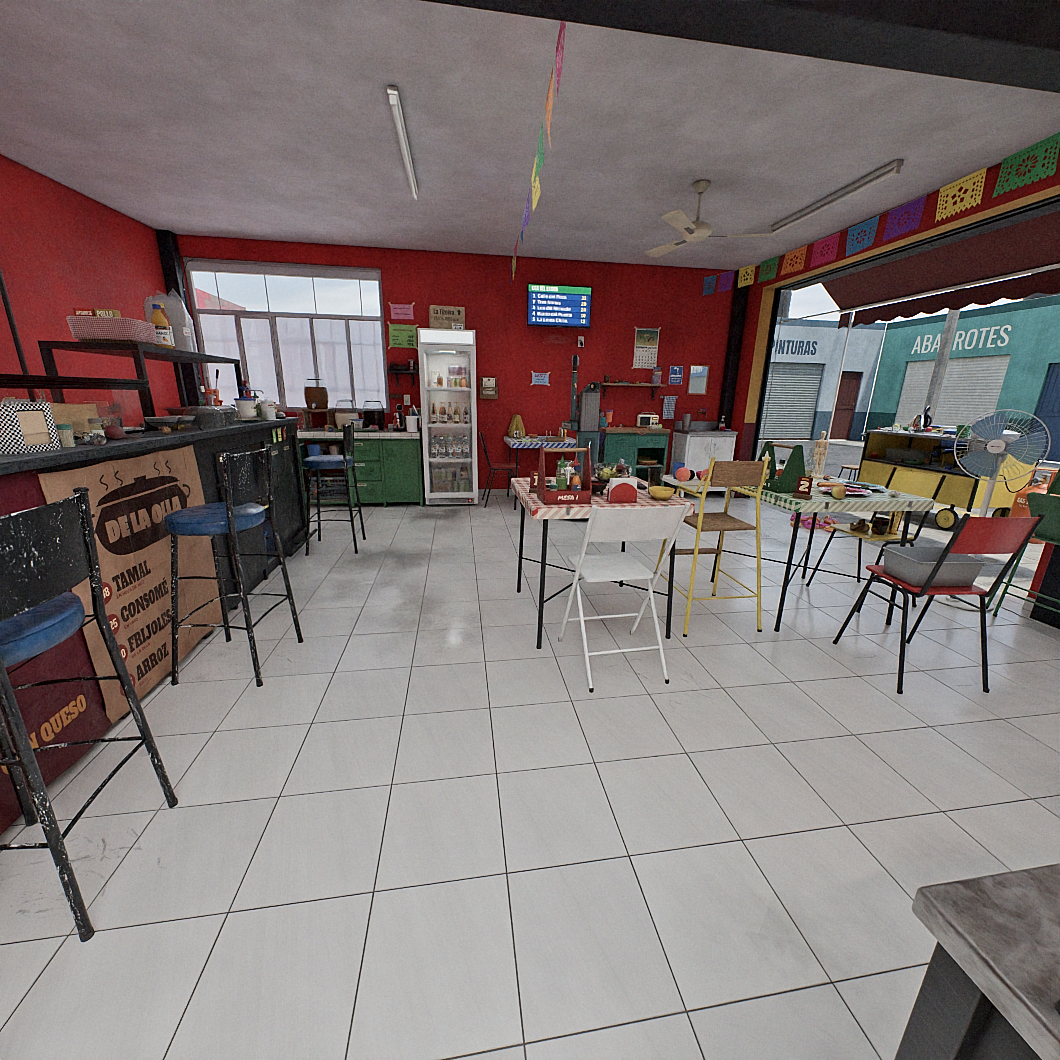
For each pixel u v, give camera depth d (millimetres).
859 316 5456
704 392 5892
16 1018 937
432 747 1673
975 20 1618
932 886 271
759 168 3083
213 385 5099
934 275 4450
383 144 2869
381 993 986
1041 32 1662
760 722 1833
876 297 5154
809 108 2438
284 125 2683
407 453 5011
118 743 1666
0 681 918
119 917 1118
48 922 1105
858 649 2383
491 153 2953
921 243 3913
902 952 1076
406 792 1482
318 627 2506
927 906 265
